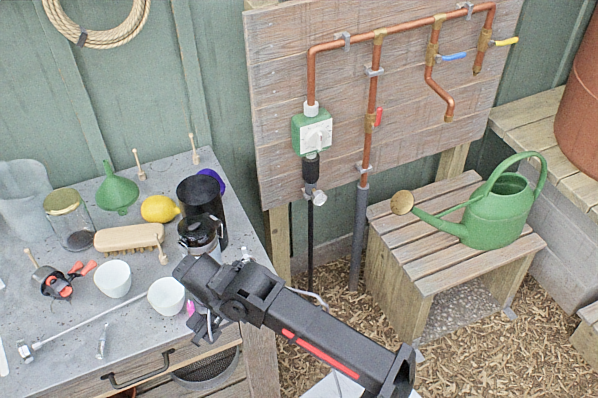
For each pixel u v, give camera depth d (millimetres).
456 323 2169
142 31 1373
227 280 822
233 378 1835
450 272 1862
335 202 2180
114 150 1573
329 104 1604
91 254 1375
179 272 898
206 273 819
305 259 2331
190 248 1100
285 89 1497
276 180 1724
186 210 1243
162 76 1481
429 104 1794
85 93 1399
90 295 1290
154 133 1593
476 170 2437
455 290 2277
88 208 1486
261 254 1372
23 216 1467
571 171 1891
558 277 2203
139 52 1407
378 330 2181
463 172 2433
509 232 1880
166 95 1525
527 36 2008
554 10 1976
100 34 1232
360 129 1733
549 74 2220
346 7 1403
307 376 2048
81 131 1487
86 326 1232
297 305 769
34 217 1345
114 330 1225
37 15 1243
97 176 1608
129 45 1383
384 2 1444
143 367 1293
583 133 1797
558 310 2239
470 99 1868
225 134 1708
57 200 1296
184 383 1786
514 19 1698
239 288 764
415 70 1662
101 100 1451
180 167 1597
